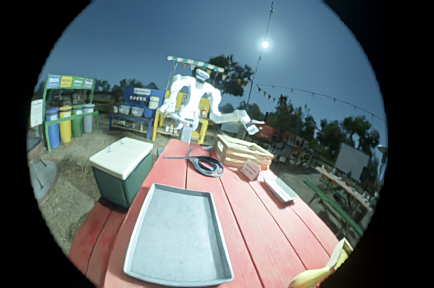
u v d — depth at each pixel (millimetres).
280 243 153
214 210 254
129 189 381
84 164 816
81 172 674
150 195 246
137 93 2646
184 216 225
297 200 355
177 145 711
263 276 68
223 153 608
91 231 139
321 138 21852
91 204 473
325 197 791
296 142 4025
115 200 369
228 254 140
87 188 580
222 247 149
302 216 244
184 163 506
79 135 1232
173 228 181
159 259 97
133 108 2288
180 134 1172
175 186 334
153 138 2593
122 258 61
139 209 197
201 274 86
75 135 1109
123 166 371
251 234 198
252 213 279
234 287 55
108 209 319
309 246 98
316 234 129
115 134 2189
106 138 1803
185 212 239
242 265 109
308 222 203
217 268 102
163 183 328
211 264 111
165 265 89
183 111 1063
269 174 615
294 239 151
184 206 258
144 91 2672
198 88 1006
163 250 120
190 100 1041
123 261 56
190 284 56
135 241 110
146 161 614
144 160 574
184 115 1089
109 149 433
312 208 1110
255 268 97
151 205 222
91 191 594
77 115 1032
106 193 351
